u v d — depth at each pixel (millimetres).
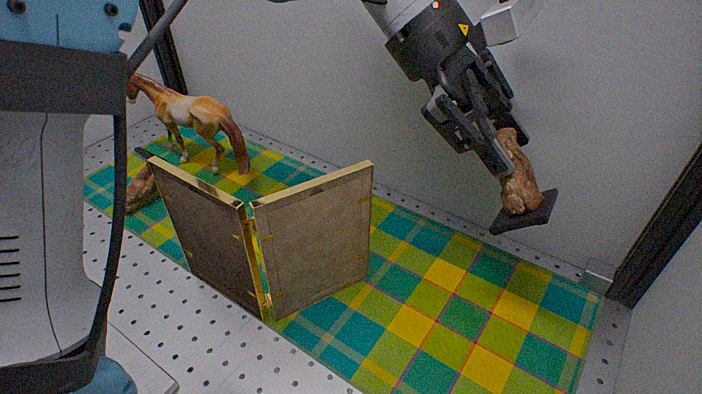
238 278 461
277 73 673
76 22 173
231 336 474
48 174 200
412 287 520
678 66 371
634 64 388
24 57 161
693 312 319
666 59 373
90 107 183
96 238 592
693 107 381
